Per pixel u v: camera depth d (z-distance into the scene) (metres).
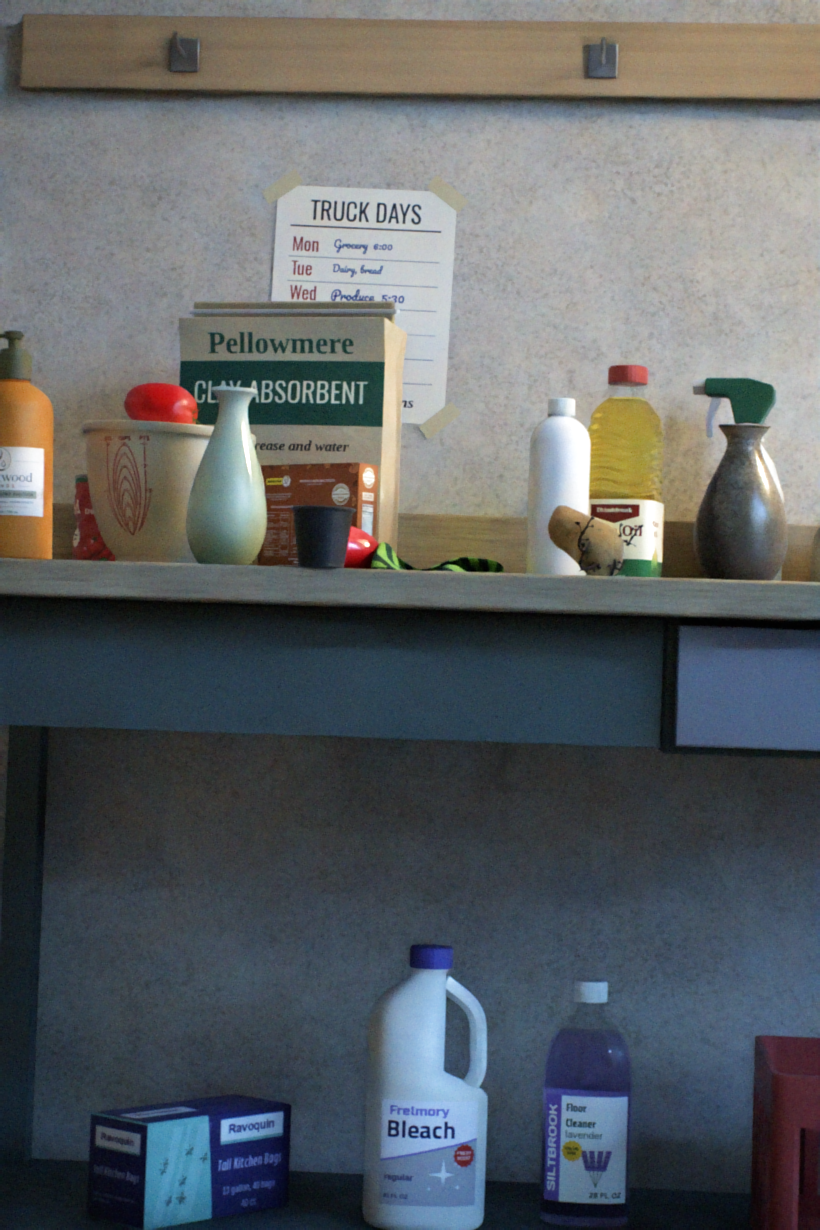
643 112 2.973
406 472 2.977
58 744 2.996
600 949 2.936
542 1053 2.936
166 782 2.984
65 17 3.009
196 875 2.976
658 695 2.377
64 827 2.991
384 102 2.997
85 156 3.023
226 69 2.991
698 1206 2.790
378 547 2.543
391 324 2.789
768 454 2.945
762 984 2.920
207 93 3.014
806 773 2.926
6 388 2.472
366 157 2.996
